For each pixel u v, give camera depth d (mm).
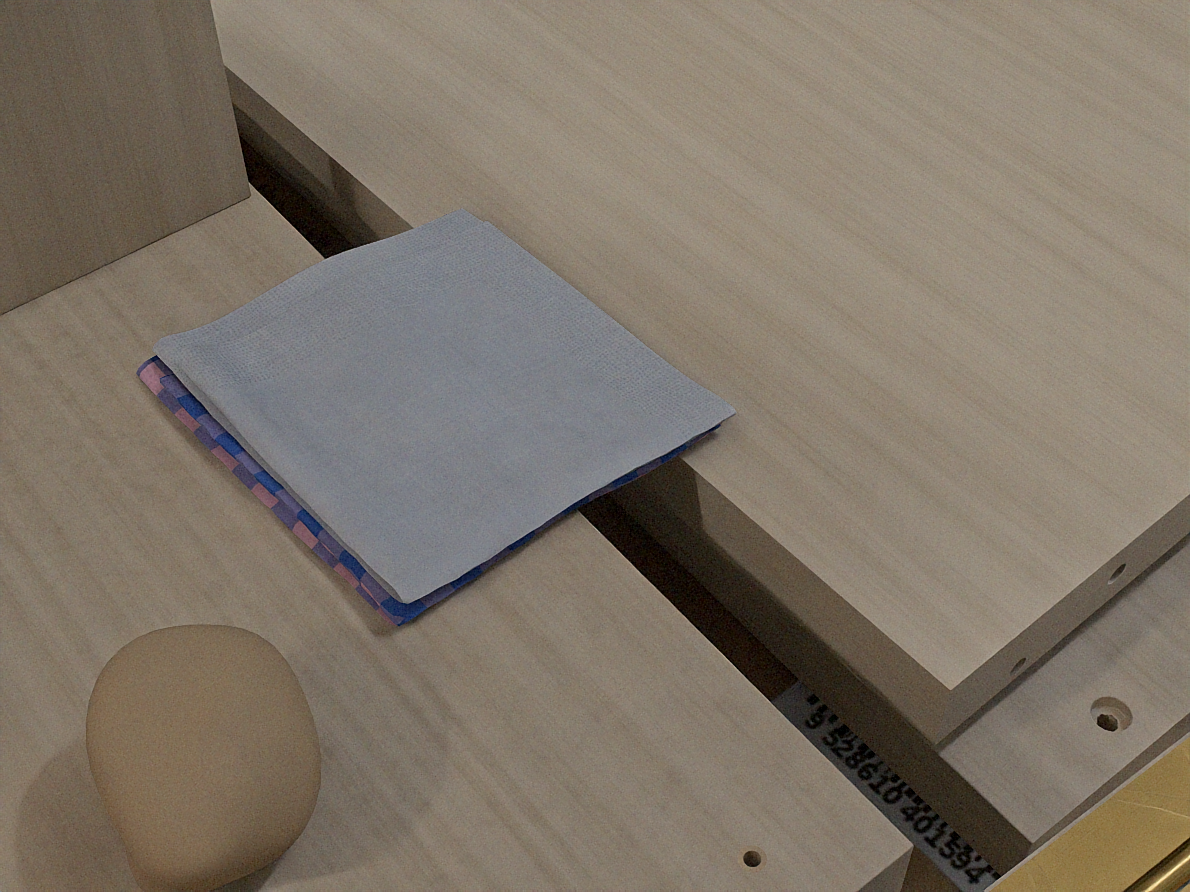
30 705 517
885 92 733
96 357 614
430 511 553
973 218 679
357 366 598
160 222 649
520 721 512
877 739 616
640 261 663
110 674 466
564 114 724
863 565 565
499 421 581
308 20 769
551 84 737
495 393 591
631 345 622
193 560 553
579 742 507
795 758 504
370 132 716
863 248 667
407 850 484
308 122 721
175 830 438
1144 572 635
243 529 561
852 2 777
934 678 537
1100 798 587
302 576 548
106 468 579
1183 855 237
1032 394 616
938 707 544
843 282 655
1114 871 238
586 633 533
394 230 693
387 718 513
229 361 594
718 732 510
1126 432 603
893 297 649
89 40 580
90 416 595
